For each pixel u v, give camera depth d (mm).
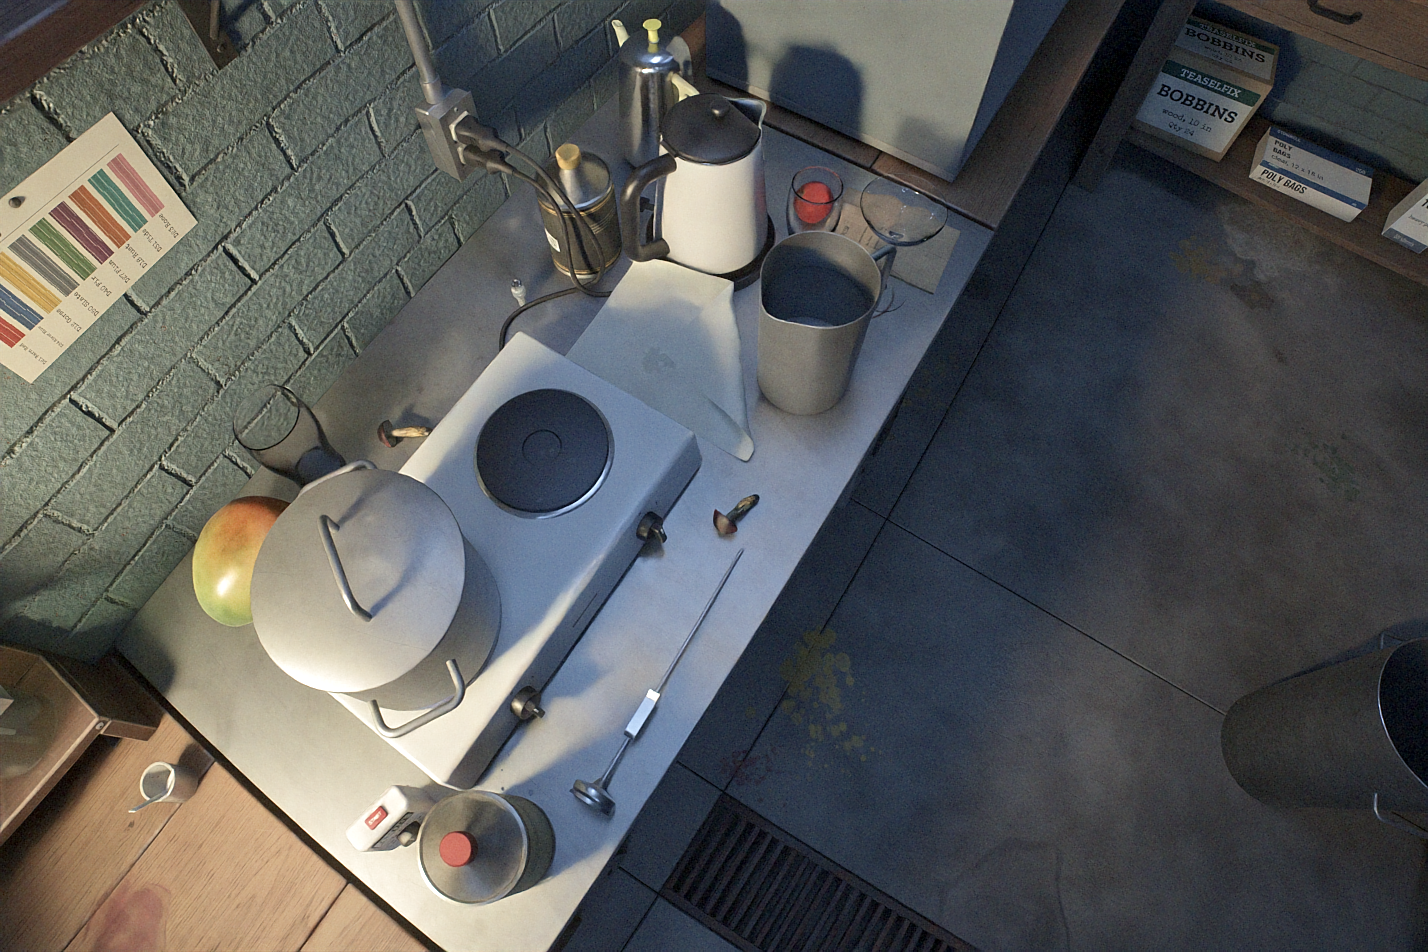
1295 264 2226
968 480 1925
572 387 922
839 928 1632
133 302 694
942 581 1815
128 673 850
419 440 977
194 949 723
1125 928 1474
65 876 751
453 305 1066
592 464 868
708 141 890
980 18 905
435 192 1006
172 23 596
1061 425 1988
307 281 887
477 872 623
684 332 1040
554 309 1060
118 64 576
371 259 965
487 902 627
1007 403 2017
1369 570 1797
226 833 773
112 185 620
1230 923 1469
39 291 607
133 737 789
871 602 1797
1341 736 1266
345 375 1021
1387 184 2111
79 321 652
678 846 1574
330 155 821
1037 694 1695
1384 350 2086
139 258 677
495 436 884
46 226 587
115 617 852
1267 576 1798
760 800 1613
